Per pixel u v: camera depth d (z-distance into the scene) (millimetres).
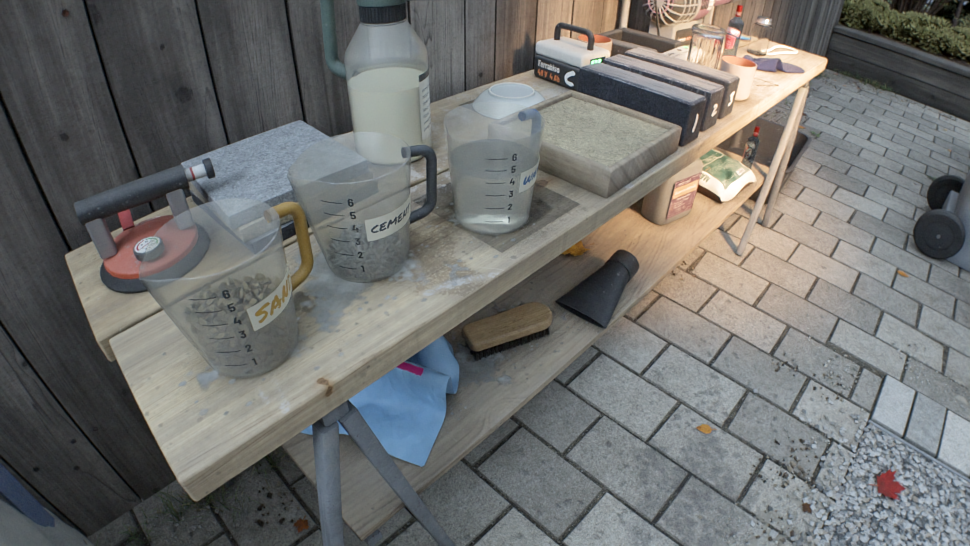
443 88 1053
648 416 1206
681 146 872
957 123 2981
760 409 1218
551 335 1037
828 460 1093
